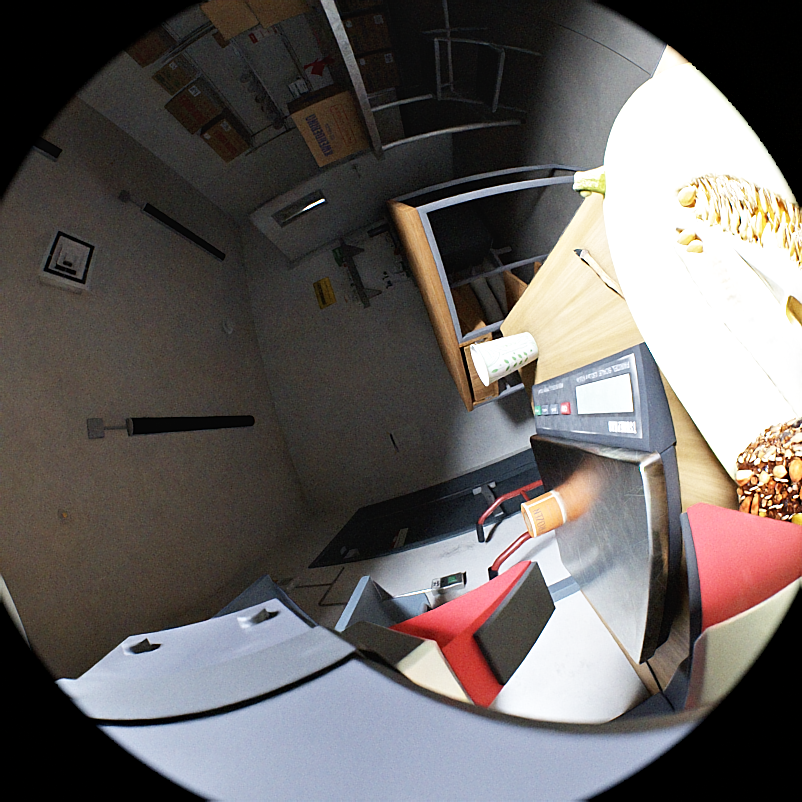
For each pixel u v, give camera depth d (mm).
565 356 346
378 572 1089
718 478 102
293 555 1589
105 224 847
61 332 611
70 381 669
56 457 507
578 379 287
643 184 55
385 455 2545
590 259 198
